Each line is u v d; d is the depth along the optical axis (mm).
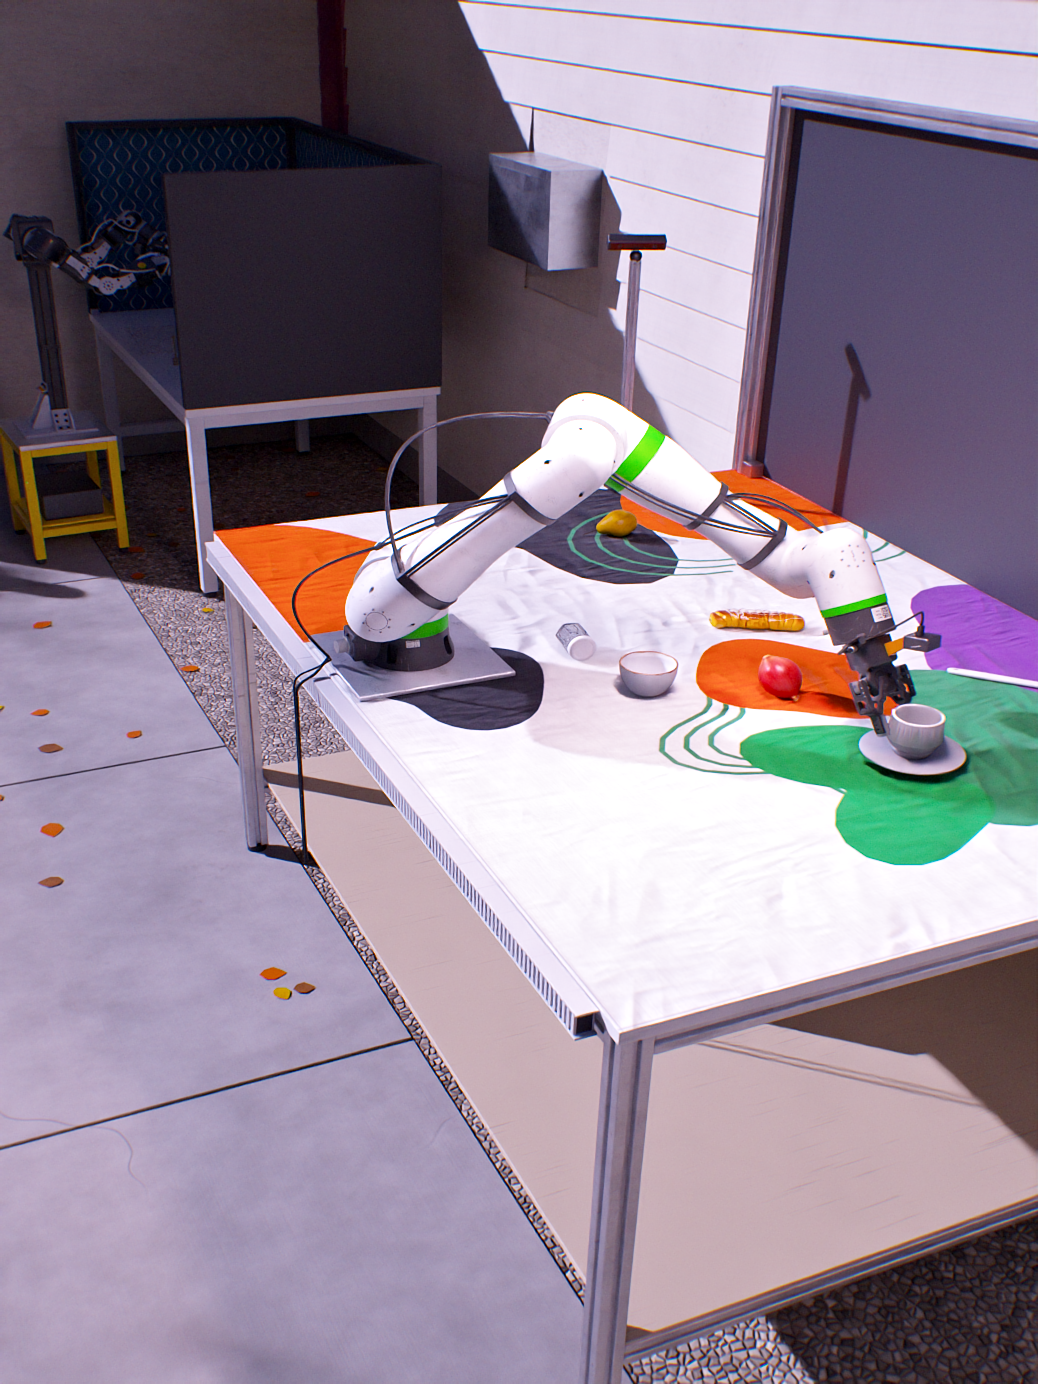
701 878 2055
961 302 2896
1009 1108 2546
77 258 4795
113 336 5487
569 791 2259
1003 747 2415
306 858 2763
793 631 2812
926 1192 2368
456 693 2548
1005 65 2834
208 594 5000
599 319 4441
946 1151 2451
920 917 1982
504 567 3071
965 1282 2485
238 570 3032
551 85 4425
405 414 6079
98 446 5123
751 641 2767
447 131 5136
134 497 5890
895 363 3110
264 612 2845
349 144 5186
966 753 2394
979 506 2965
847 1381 2308
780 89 3210
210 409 4680
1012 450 2850
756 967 1877
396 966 2863
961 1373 2325
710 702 2538
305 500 5902
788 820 2197
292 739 4129
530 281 4830
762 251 3388
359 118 5869
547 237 4312
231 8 5680
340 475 6189
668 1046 1822
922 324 3010
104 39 5556
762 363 3527
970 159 2798
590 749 2379
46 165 5680
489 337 5180
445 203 5280
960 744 2421
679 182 3908
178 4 5599
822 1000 1901
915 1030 2725
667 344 4124
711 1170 2401
